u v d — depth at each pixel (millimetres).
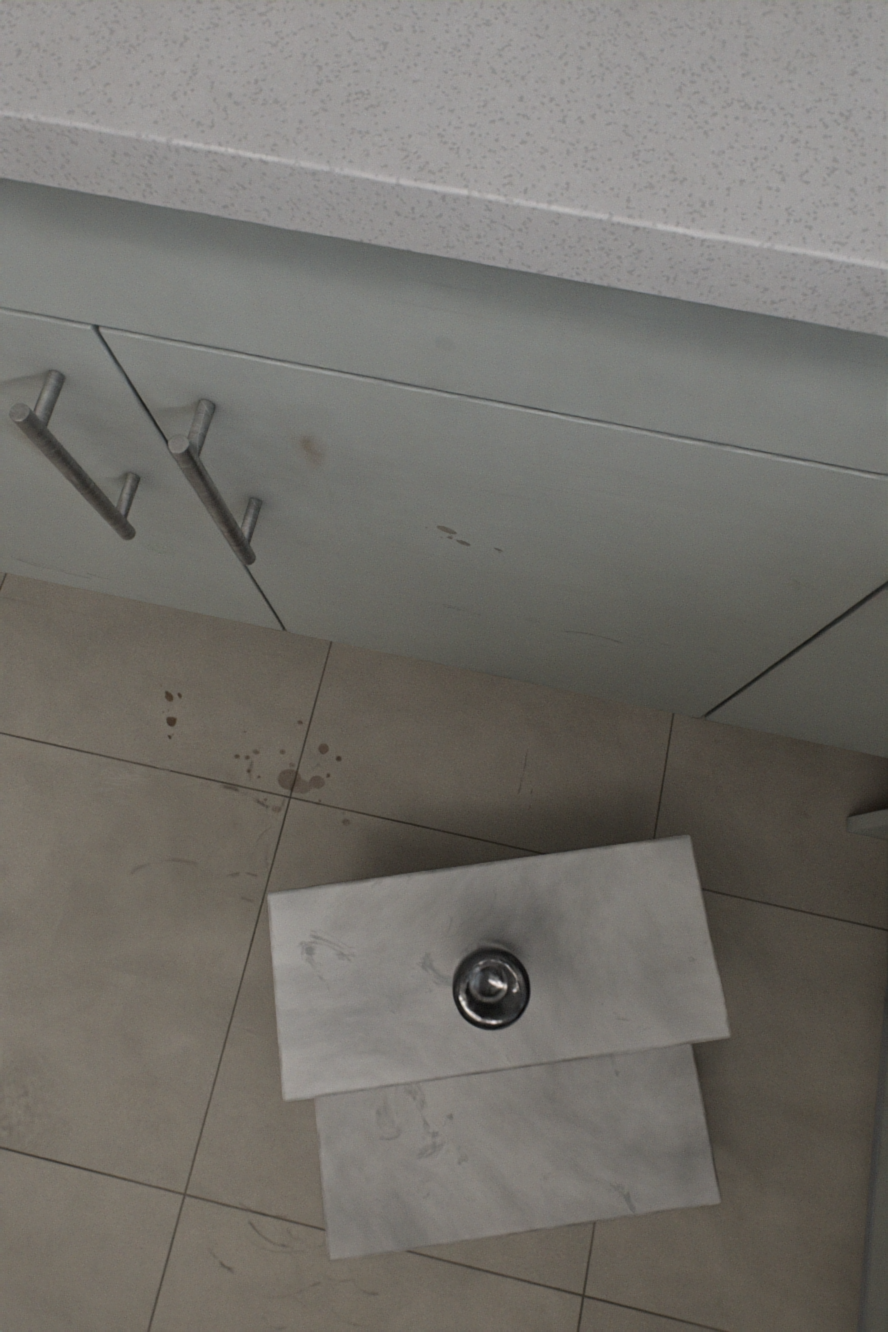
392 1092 855
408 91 273
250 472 588
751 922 1038
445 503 568
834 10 281
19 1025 1014
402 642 915
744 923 1038
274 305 404
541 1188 832
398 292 376
